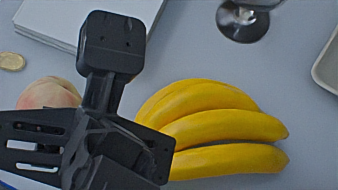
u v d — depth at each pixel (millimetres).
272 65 732
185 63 725
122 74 398
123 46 402
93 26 397
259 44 745
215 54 734
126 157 374
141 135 448
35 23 703
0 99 688
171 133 596
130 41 405
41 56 716
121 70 395
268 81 722
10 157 416
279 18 764
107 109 414
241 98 639
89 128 367
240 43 743
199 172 585
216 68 725
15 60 707
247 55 736
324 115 706
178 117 624
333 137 694
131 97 700
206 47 737
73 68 712
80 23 707
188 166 583
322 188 666
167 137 455
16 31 721
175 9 760
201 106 627
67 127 427
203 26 751
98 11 403
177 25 749
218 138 607
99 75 399
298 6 774
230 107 637
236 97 636
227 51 737
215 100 629
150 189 334
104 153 369
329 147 688
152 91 705
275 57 738
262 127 618
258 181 664
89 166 325
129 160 375
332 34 733
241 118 607
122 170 327
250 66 729
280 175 669
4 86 696
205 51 735
